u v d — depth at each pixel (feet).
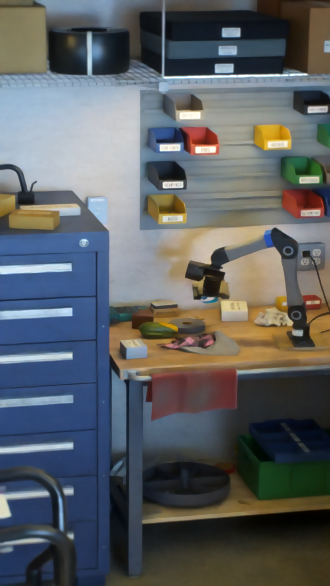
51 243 16.954
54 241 16.954
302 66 17.374
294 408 20.918
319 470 19.272
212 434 20.769
